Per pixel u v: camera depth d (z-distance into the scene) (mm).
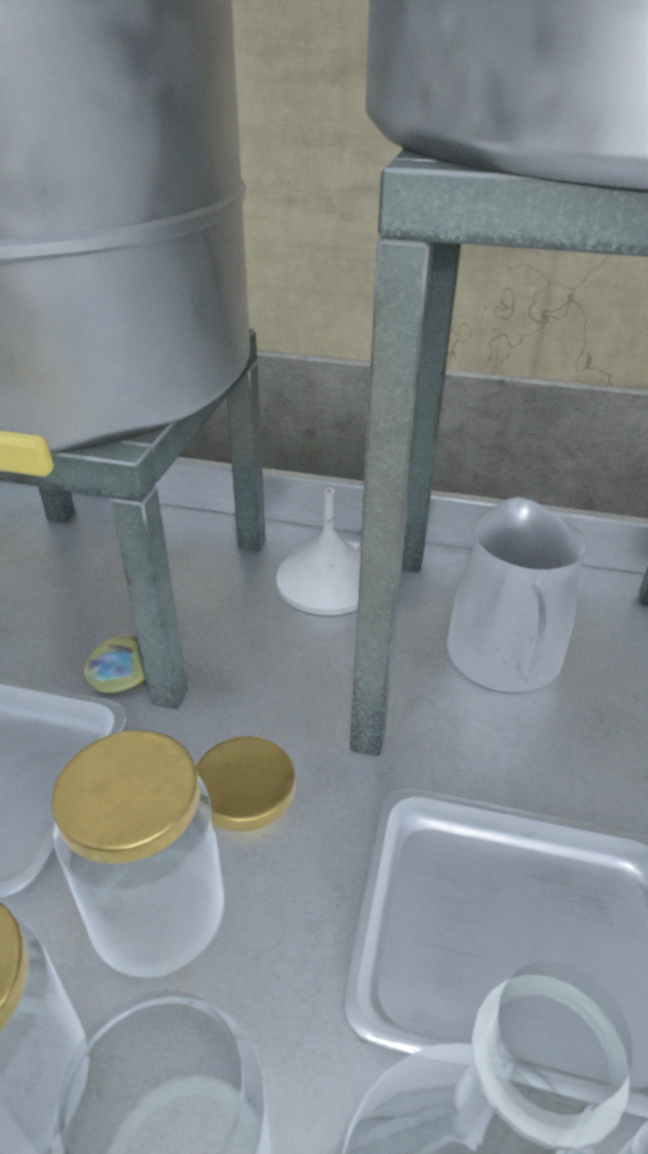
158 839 370
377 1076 404
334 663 655
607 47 263
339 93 1690
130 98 380
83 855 371
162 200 419
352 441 2198
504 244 331
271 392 2162
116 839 367
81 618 699
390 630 490
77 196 387
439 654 666
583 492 2123
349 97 1690
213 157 443
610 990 439
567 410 1987
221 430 2282
